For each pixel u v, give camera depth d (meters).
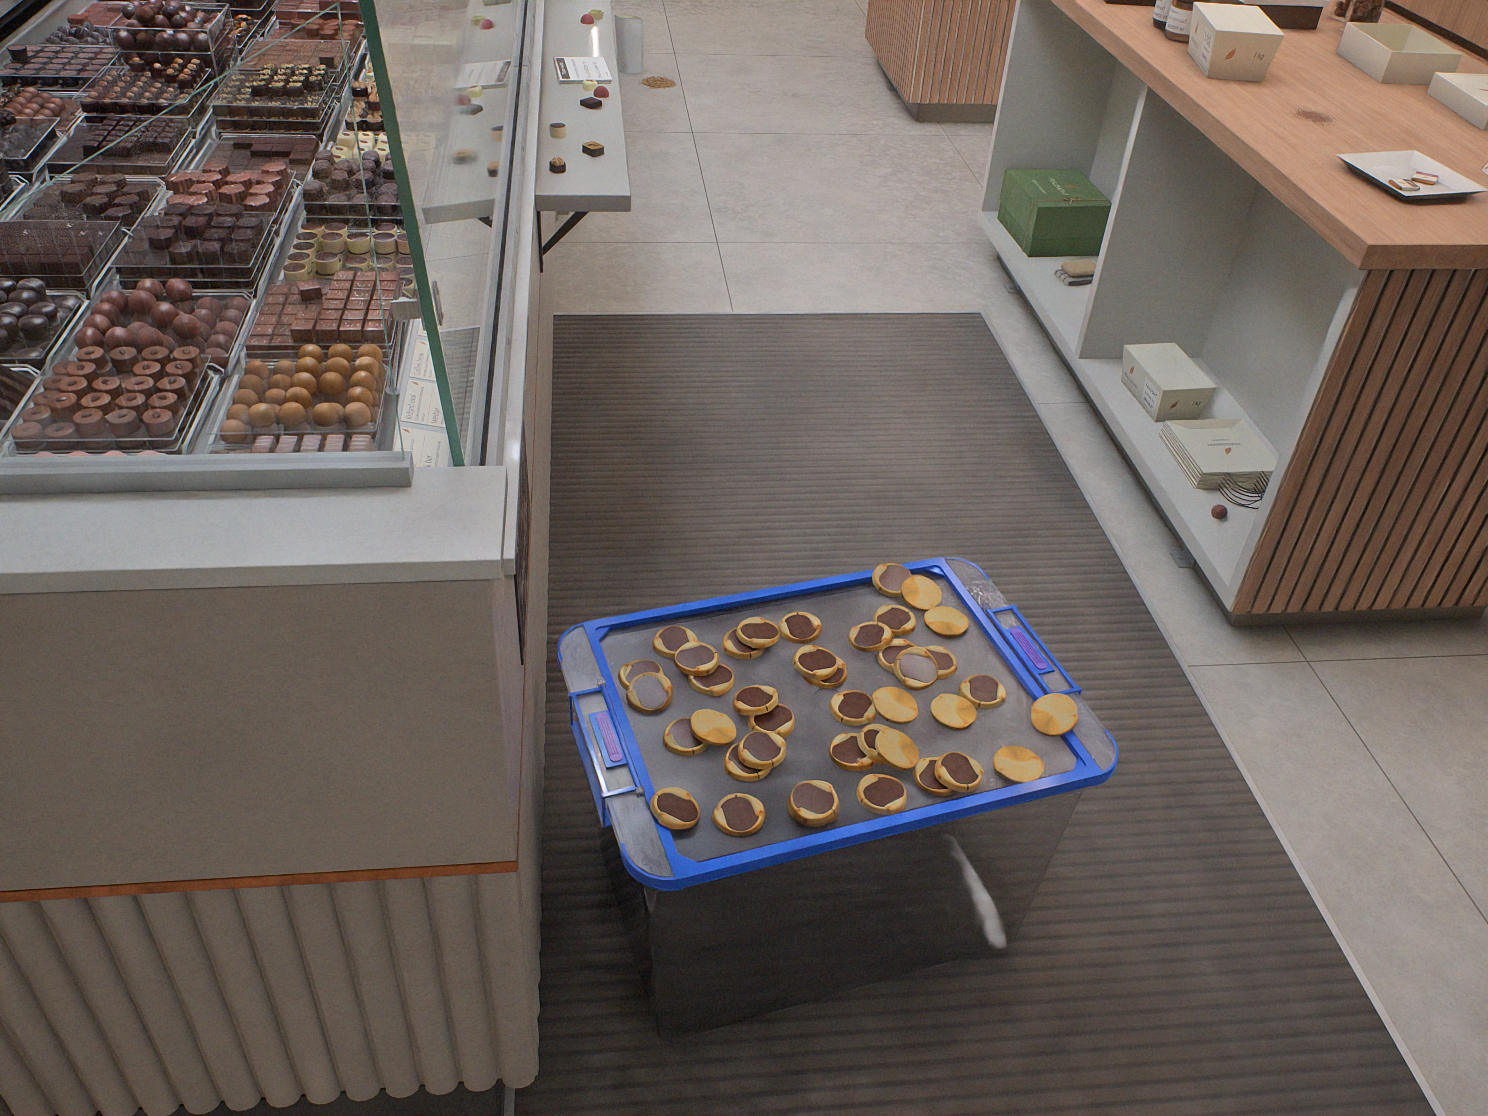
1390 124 2.100
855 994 1.636
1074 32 3.173
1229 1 2.594
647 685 1.502
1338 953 1.726
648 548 2.371
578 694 1.485
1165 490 2.396
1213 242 2.651
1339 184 1.863
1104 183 3.331
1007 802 1.402
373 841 1.111
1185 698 2.117
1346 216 1.764
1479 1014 1.662
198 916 1.172
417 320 1.401
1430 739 2.069
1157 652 2.207
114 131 1.808
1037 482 2.619
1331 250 2.328
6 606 0.904
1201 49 2.296
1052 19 3.147
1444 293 1.795
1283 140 2.010
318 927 1.180
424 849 1.126
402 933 1.202
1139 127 2.472
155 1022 1.247
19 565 0.893
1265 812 1.922
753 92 4.568
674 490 2.528
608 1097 1.508
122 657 0.946
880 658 1.572
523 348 1.384
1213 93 2.191
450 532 0.949
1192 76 2.266
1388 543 2.092
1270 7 2.533
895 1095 1.528
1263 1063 1.588
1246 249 2.626
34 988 1.203
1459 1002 1.675
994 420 2.810
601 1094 1.510
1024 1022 1.616
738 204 3.728
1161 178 2.545
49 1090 1.304
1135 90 3.131
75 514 0.943
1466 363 1.874
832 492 2.551
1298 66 2.349
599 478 2.549
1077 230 3.196
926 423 2.785
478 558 0.926
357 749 1.036
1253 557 2.087
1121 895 1.784
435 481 1.001
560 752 1.947
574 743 1.963
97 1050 1.273
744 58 4.894
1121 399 2.666
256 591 0.920
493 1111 1.452
